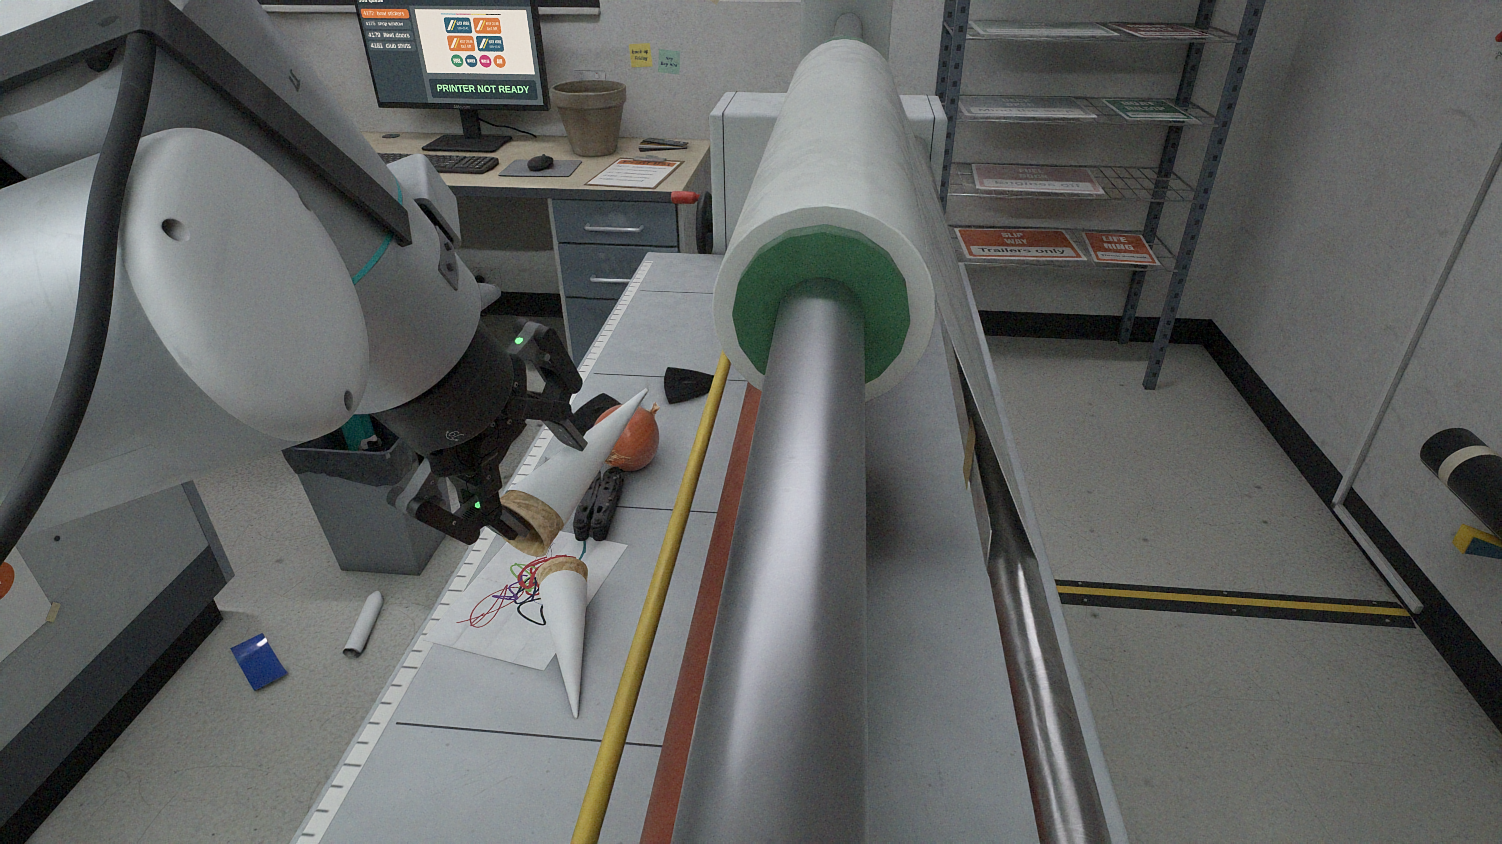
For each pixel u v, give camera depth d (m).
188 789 1.643
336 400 0.270
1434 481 1.992
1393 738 1.736
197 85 0.266
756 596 0.225
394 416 0.421
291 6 2.944
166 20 0.242
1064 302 3.253
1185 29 2.549
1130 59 2.784
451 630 0.784
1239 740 1.733
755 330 0.429
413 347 0.376
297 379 0.252
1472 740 1.732
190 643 1.930
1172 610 2.049
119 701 1.742
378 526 2.070
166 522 1.803
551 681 0.734
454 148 2.903
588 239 2.626
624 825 0.619
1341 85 2.453
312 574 2.167
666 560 0.697
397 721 0.698
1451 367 1.956
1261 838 1.552
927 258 0.476
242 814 1.598
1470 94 1.941
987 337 3.333
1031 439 2.702
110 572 1.669
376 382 0.378
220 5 0.270
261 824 1.580
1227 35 2.485
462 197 3.246
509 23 2.762
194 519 1.883
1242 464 2.580
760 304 0.421
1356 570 2.171
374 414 0.426
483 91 2.886
